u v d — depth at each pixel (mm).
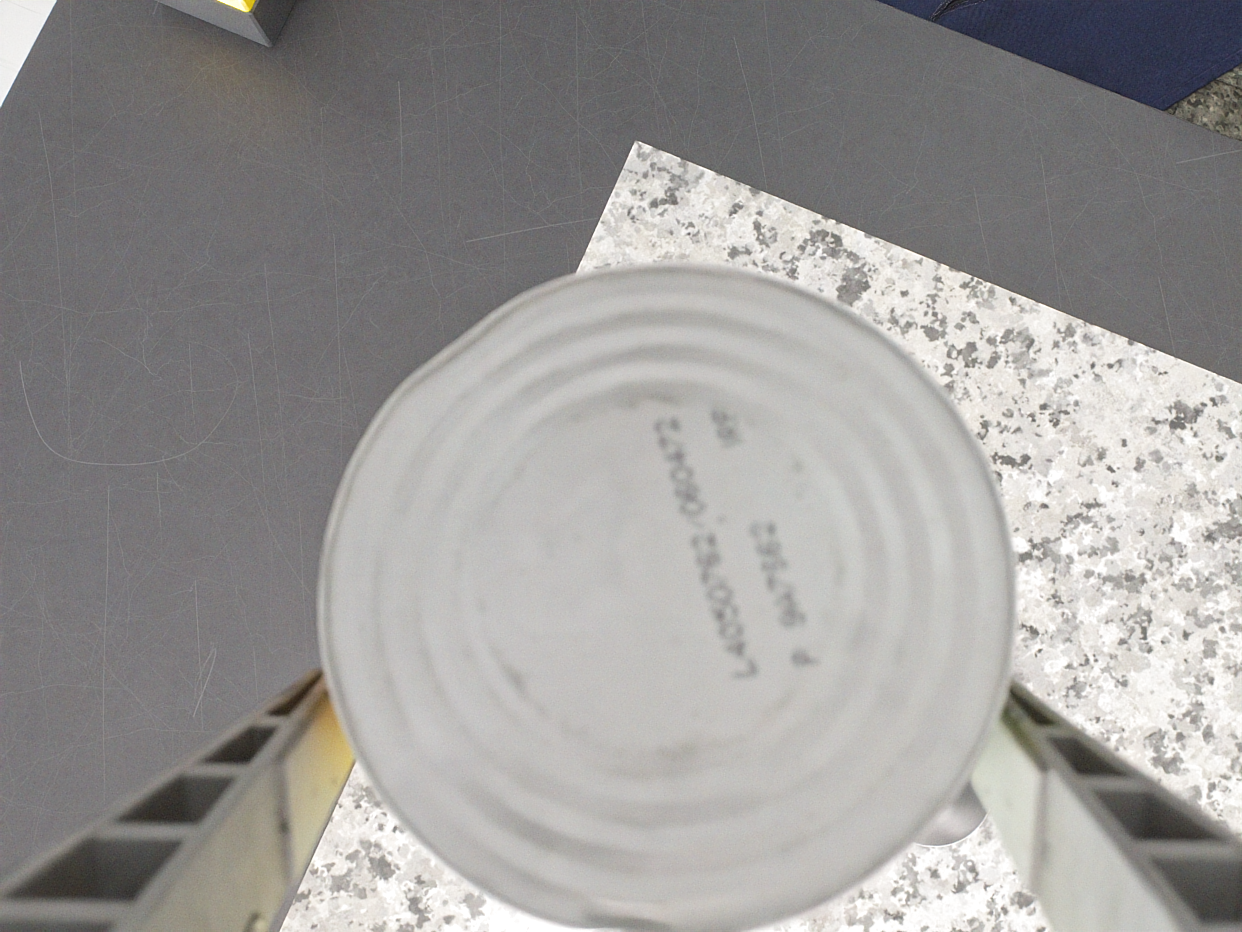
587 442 122
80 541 508
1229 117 1314
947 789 106
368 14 540
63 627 502
